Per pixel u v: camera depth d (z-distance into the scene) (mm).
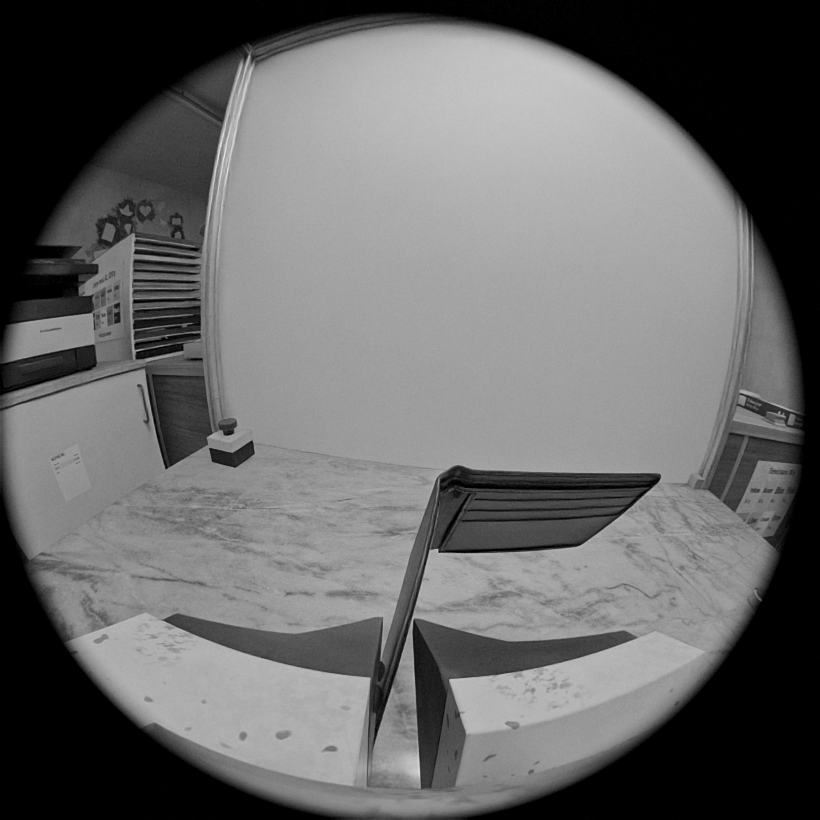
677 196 269
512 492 112
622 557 281
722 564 210
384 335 471
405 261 426
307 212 420
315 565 292
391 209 400
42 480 369
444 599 256
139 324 845
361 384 505
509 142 319
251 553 293
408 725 130
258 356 525
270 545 312
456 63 264
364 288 452
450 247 406
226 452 473
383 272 438
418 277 431
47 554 168
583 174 311
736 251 259
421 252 417
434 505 93
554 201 343
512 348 440
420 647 56
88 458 529
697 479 400
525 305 414
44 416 380
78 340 498
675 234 299
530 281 399
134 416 707
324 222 423
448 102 306
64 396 441
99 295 800
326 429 546
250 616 211
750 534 238
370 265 437
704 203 251
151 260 810
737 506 479
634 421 428
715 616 148
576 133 281
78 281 481
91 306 517
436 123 327
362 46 265
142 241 741
